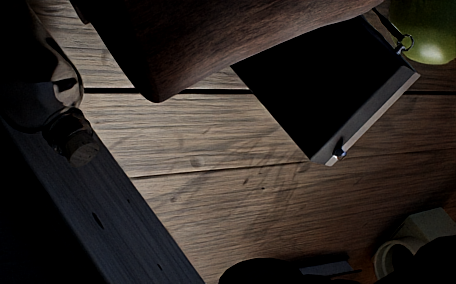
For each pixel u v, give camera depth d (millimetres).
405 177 1036
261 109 712
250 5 368
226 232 851
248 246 909
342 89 499
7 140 480
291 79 515
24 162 472
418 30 669
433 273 117
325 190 920
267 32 385
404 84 505
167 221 761
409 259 1184
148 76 369
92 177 491
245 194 813
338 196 954
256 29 380
